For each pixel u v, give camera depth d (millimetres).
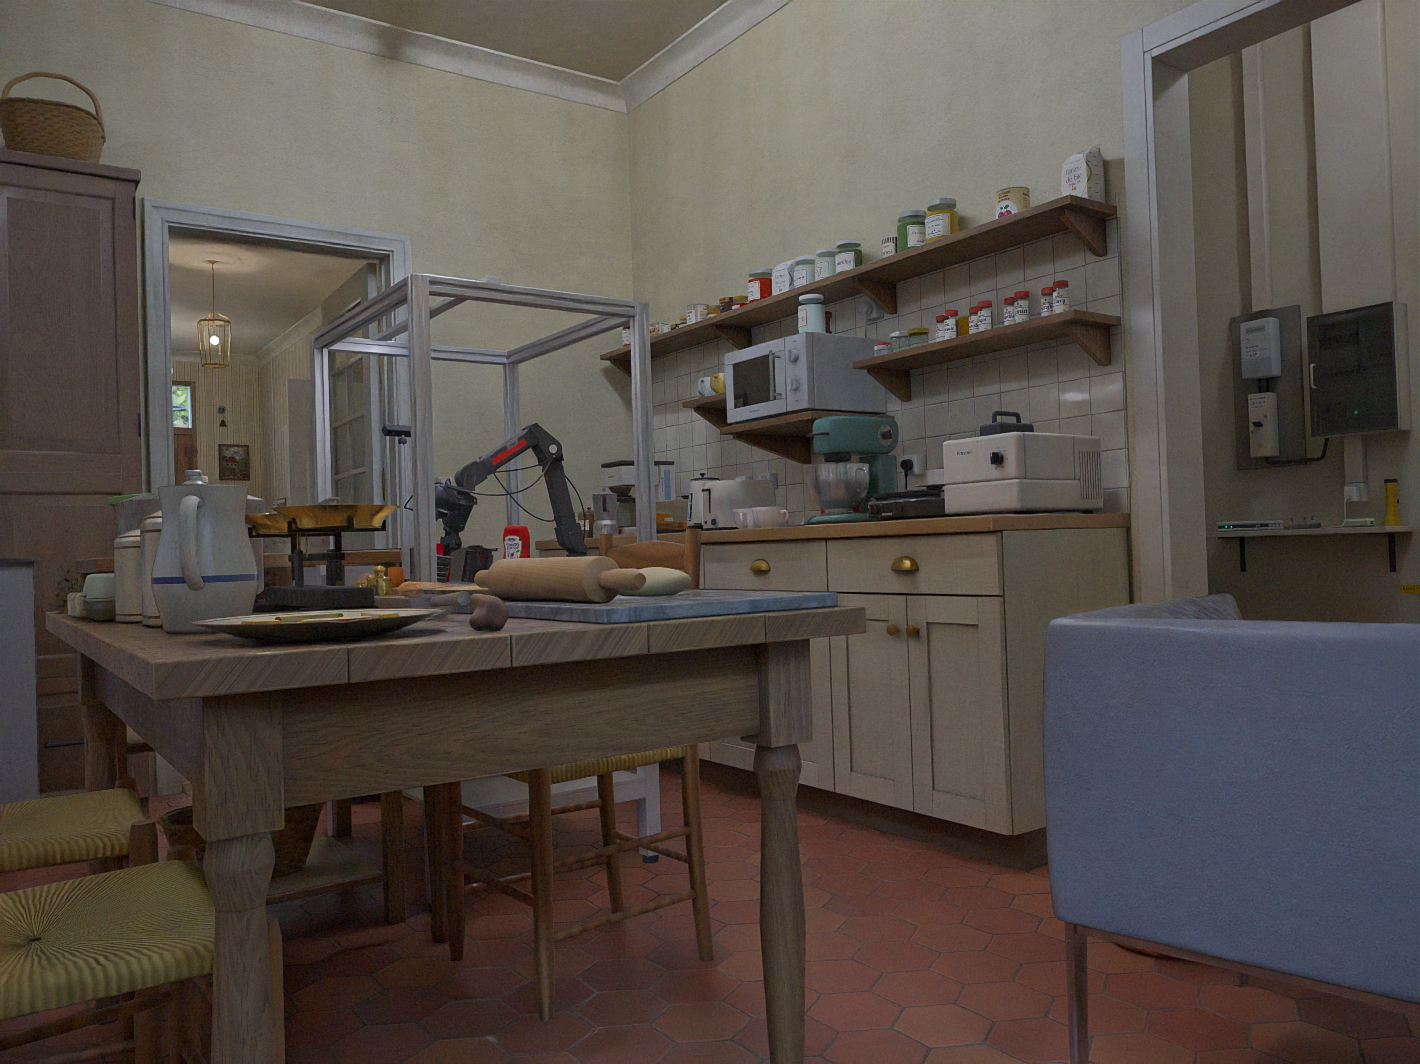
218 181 4154
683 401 4840
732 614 1265
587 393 5043
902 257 3413
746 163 4440
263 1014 996
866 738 3104
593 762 2034
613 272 5144
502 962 2225
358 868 2517
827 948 2244
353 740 1061
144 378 3987
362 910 2585
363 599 1500
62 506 3440
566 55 4795
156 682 895
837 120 3979
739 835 3150
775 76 4273
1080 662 1503
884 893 2585
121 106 3972
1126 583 2986
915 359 3467
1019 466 2776
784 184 4239
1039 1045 1784
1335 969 1281
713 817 3371
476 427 4724
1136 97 2958
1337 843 1273
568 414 4983
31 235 3415
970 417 3470
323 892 2393
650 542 2362
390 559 2487
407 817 3501
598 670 1219
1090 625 1499
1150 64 2924
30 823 1700
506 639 1073
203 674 915
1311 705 1294
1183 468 2948
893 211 3750
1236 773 1352
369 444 4652
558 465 3125
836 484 3361
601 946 2298
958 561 2795
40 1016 2031
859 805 3225
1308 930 1299
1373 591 3848
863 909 2477
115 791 1869
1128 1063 1714
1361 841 1255
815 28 4071
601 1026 1910
